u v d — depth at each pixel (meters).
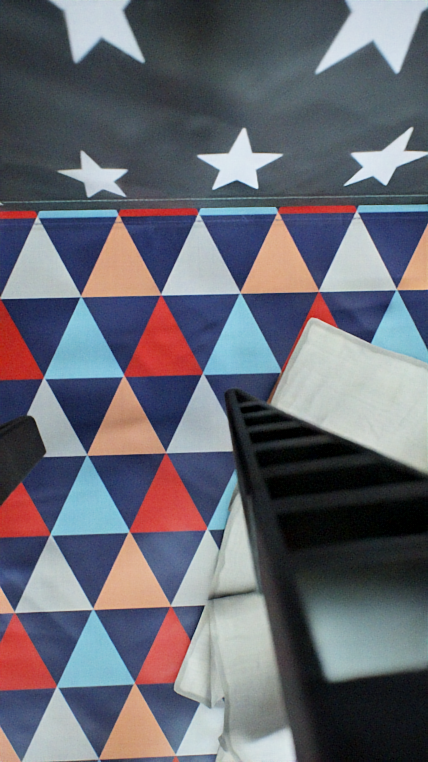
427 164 0.132
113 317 0.162
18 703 0.167
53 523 0.165
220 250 0.162
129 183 0.140
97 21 0.076
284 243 0.163
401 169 0.135
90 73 0.089
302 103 0.101
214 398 0.164
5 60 0.085
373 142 0.119
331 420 0.160
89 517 0.165
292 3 0.074
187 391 0.164
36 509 0.164
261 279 0.163
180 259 0.162
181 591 0.167
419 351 0.166
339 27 0.079
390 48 0.085
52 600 0.166
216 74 0.090
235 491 0.165
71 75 0.090
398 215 0.164
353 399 0.160
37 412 0.163
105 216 0.161
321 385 0.164
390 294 0.165
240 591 0.166
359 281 0.164
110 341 0.163
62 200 0.151
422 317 0.165
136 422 0.164
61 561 0.165
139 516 0.165
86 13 0.075
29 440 0.099
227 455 0.165
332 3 0.074
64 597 0.166
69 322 0.162
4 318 0.161
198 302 0.163
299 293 0.164
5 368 0.162
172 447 0.165
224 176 0.136
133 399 0.164
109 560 0.166
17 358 0.162
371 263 0.164
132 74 0.090
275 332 0.164
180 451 0.165
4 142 0.114
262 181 0.141
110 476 0.165
